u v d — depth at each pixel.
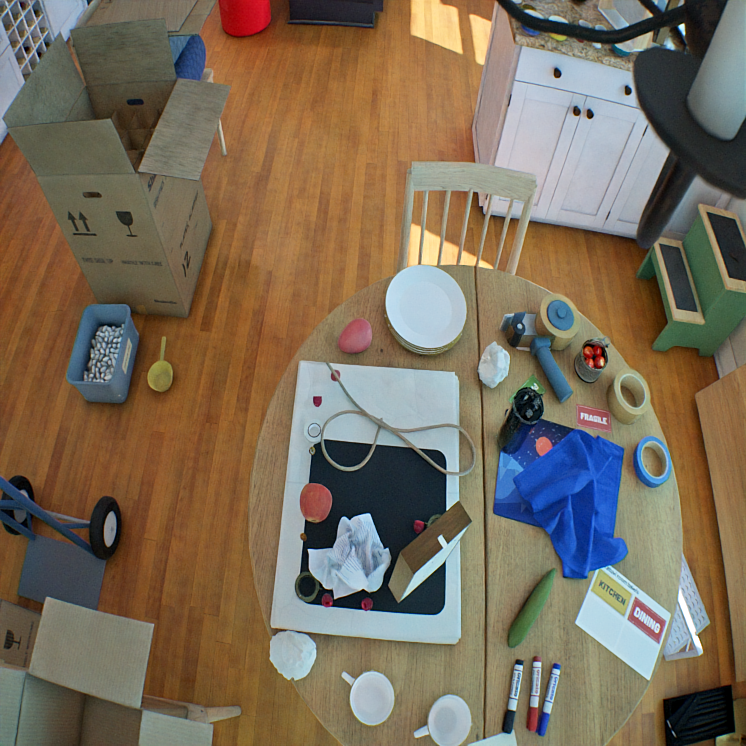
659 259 2.111
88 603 1.604
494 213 2.484
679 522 1.048
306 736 1.472
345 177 2.569
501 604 0.974
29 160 1.489
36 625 1.193
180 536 1.748
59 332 2.109
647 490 1.084
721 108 0.142
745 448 1.730
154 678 1.519
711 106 0.145
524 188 1.381
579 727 0.858
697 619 1.612
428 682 0.905
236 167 2.588
